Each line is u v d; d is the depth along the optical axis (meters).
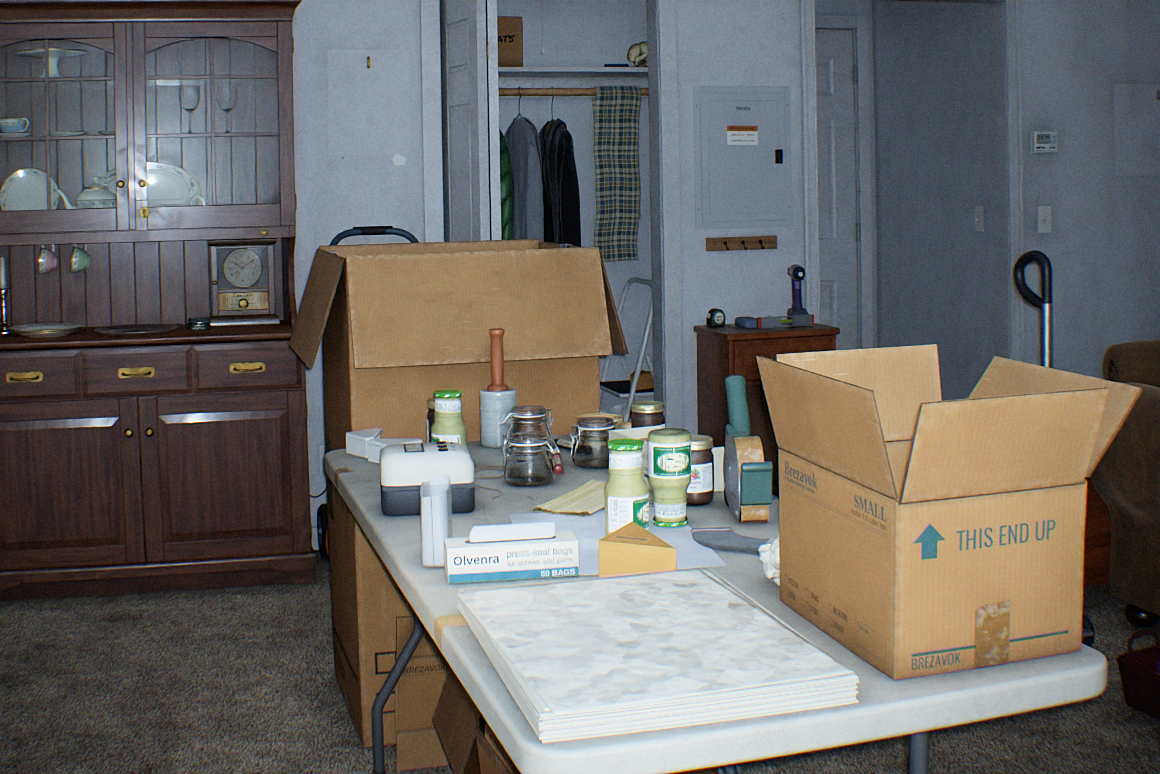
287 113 4.811
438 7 5.283
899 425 2.043
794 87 5.690
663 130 5.527
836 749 3.260
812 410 1.834
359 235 5.236
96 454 4.559
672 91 5.534
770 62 5.660
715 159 5.595
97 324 4.958
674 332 5.553
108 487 4.571
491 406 3.217
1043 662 1.688
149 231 4.715
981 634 1.680
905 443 2.042
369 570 3.326
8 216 4.570
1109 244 6.116
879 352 2.053
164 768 3.189
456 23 5.203
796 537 1.936
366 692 3.328
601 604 1.898
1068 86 6.044
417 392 3.349
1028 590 1.696
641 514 2.362
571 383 3.450
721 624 1.796
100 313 4.960
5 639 4.114
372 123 5.241
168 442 4.622
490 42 5.005
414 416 3.348
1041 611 1.701
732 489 2.506
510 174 5.590
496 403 3.214
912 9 6.782
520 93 5.806
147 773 3.160
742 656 1.670
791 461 1.951
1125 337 6.150
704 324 5.603
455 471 2.584
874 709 1.578
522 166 5.715
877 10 7.117
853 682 1.591
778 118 5.666
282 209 4.812
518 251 3.401
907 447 2.043
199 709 3.581
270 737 3.398
